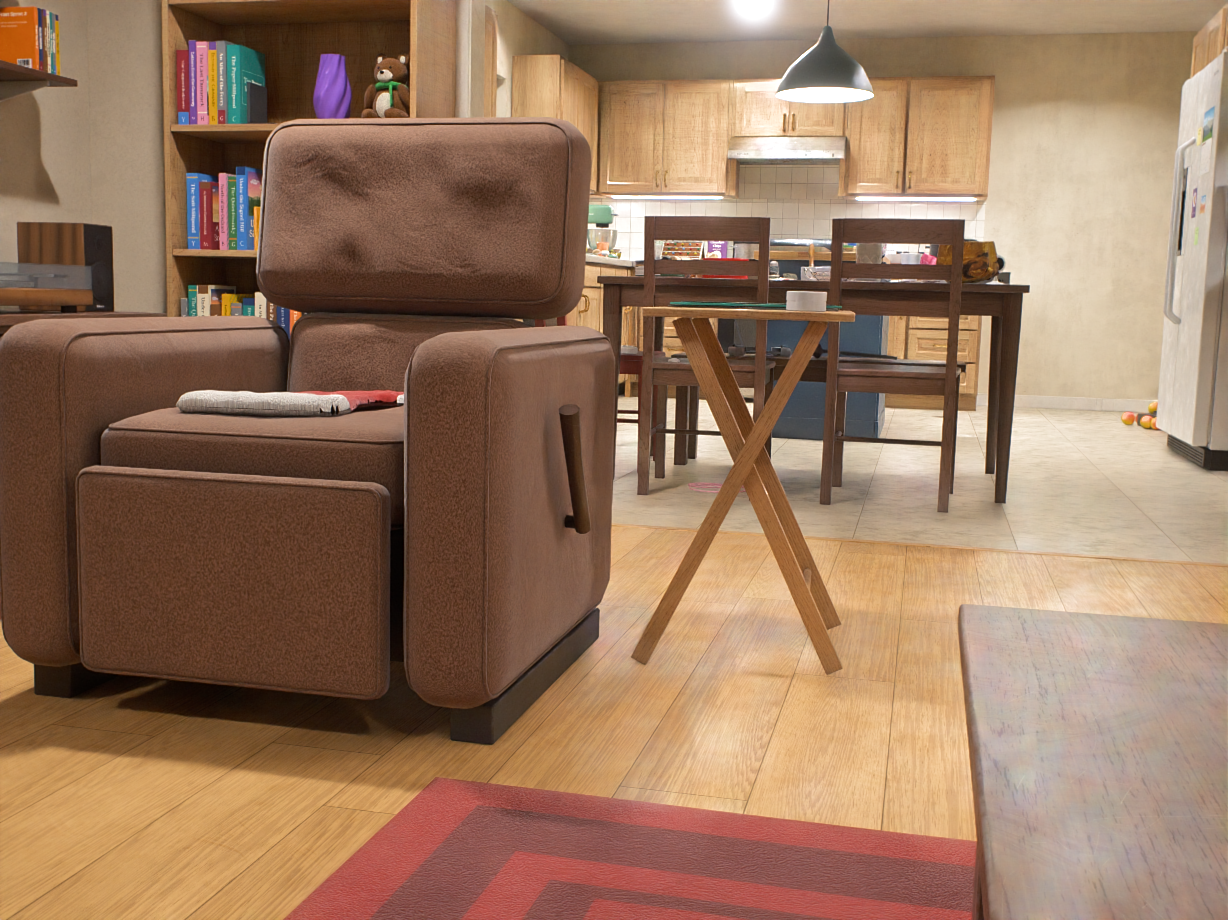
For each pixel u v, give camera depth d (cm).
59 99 394.0
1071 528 403.4
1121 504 455.4
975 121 837.0
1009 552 361.2
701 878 152.0
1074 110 852.2
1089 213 857.4
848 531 388.5
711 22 839.7
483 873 151.9
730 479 235.3
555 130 250.5
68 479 202.9
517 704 208.2
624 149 892.7
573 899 146.1
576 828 165.3
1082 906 52.8
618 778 185.0
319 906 143.0
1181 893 54.2
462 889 147.7
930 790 183.3
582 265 255.6
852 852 160.5
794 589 238.1
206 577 195.2
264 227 264.2
